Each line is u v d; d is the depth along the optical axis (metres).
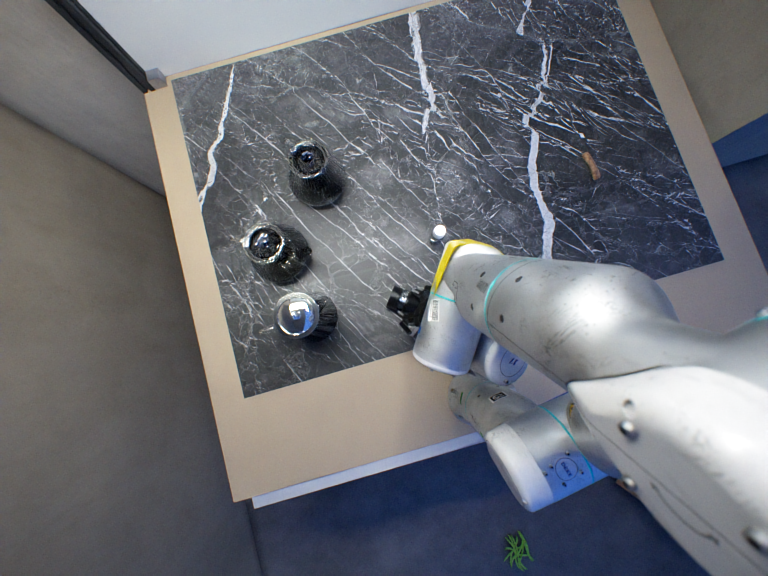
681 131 0.904
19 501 0.730
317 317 0.705
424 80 0.938
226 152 0.929
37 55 0.859
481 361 0.505
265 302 0.879
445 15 0.959
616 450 0.165
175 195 0.922
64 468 0.839
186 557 1.136
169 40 0.867
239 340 0.870
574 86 0.924
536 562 1.518
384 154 0.916
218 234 0.904
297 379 0.855
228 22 0.865
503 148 0.909
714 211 0.877
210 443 1.444
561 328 0.208
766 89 0.970
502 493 1.554
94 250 1.130
